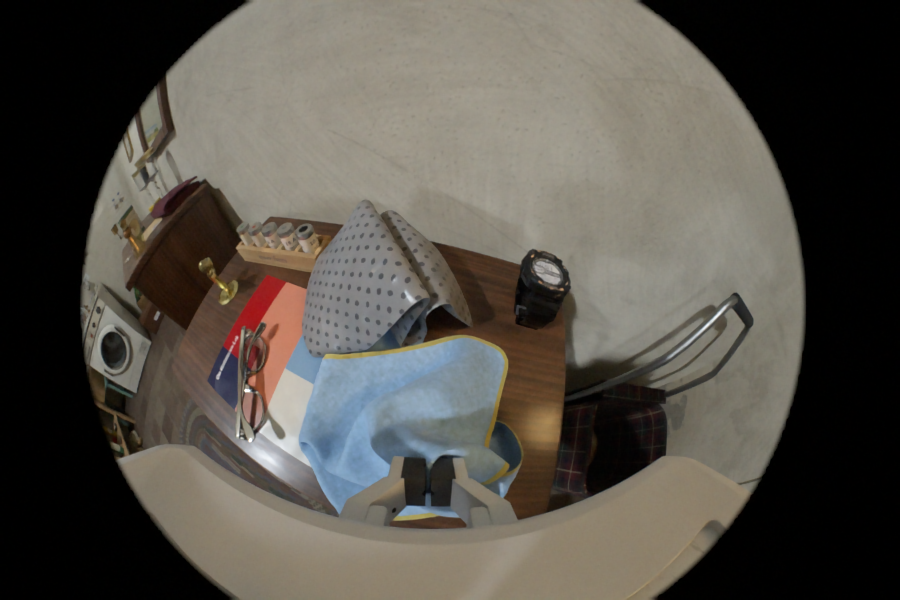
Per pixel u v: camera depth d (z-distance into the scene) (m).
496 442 0.153
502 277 0.260
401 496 0.060
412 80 0.128
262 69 0.081
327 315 0.172
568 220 0.220
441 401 0.136
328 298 0.173
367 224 0.169
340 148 0.203
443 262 0.194
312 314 0.181
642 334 0.348
